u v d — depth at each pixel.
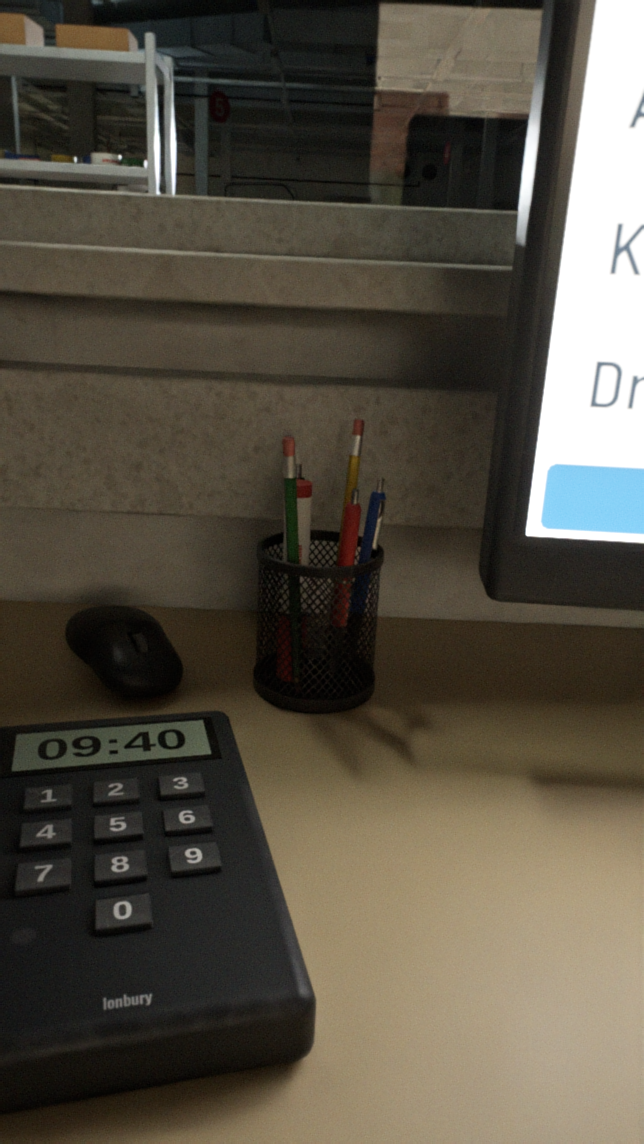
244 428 0.637
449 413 0.633
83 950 0.329
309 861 0.431
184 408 0.632
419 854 0.440
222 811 0.414
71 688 0.589
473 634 0.708
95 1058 0.297
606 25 0.395
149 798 0.421
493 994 0.358
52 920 0.343
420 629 0.712
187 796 0.423
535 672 0.646
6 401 0.632
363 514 0.657
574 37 0.398
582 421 0.449
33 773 0.437
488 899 0.411
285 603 0.553
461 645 0.686
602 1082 0.323
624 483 0.458
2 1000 0.306
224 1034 0.307
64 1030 0.297
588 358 0.439
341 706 0.572
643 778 0.516
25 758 0.448
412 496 0.652
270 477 0.648
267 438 0.639
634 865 0.440
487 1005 0.353
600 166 0.412
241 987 0.316
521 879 0.426
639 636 0.720
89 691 0.586
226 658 0.644
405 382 0.658
